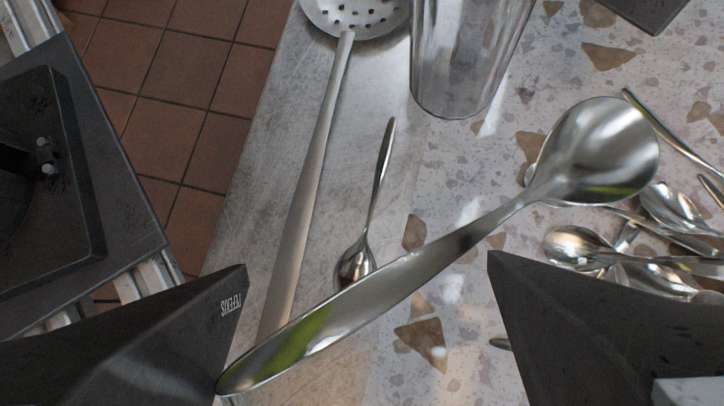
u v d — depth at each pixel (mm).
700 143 278
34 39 311
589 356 51
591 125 122
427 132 299
